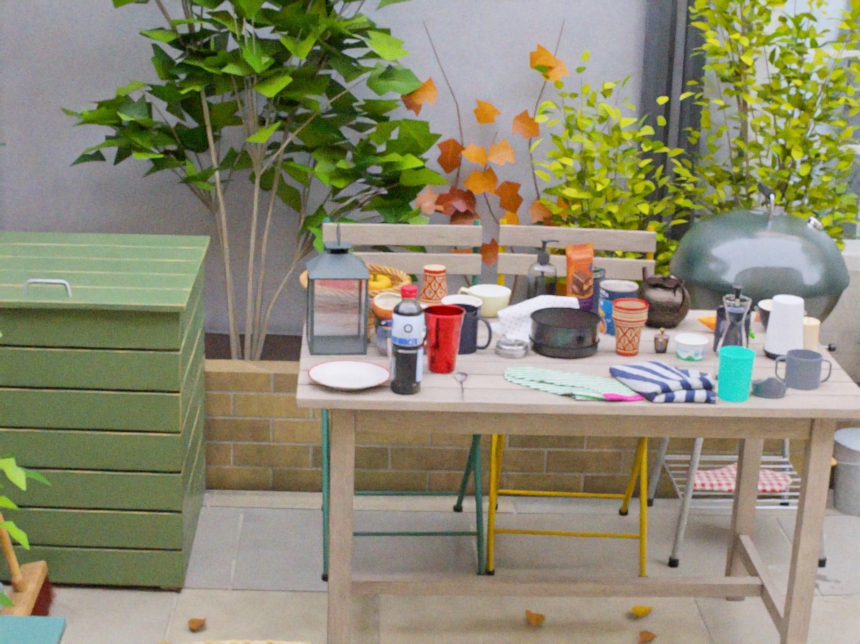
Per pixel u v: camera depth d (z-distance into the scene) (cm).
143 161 484.0
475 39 478.1
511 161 477.5
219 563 417.4
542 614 394.2
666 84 474.3
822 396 335.9
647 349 362.8
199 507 440.1
